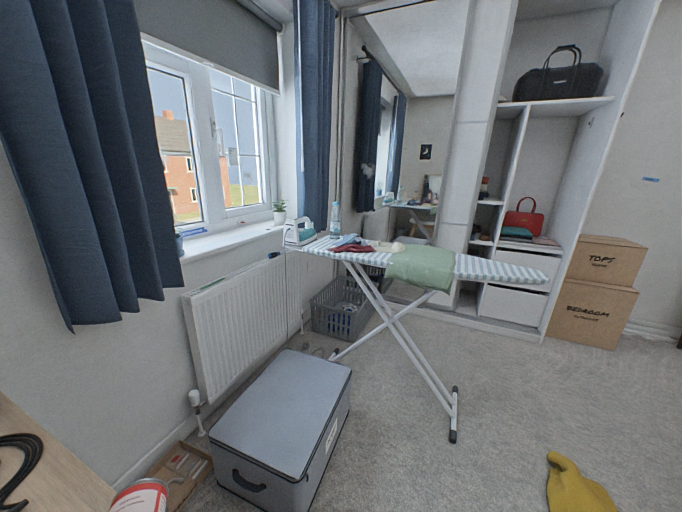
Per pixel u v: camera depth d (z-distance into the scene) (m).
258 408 1.140
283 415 1.109
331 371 1.357
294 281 1.853
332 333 2.089
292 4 1.506
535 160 2.247
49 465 0.485
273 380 1.290
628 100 1.941
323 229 1.997
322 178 1.880
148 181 0.890
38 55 0.571
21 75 0.571
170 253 0.977
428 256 1.280
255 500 1.033
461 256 1.303
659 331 2.223
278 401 1.174
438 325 2.301
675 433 1.390
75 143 0.690
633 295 1.880
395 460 1.227
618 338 1.991
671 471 1.211
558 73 1.750
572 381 1.720
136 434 1.085
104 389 0.949
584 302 2.014
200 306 1.152
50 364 0.802
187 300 1.114
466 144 1.937
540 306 2.076
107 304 0.765
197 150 1.349
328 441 1.144
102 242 0.778
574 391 1.641
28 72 0.573
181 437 1.276
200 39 1.187
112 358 0.956
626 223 2.142
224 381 1.367
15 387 0.742
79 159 0.703
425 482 1.144
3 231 0.675
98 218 0.754
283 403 1.165
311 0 1.432
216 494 1.084
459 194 2.052
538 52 2.047
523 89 1.856
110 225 0.755
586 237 2.104
